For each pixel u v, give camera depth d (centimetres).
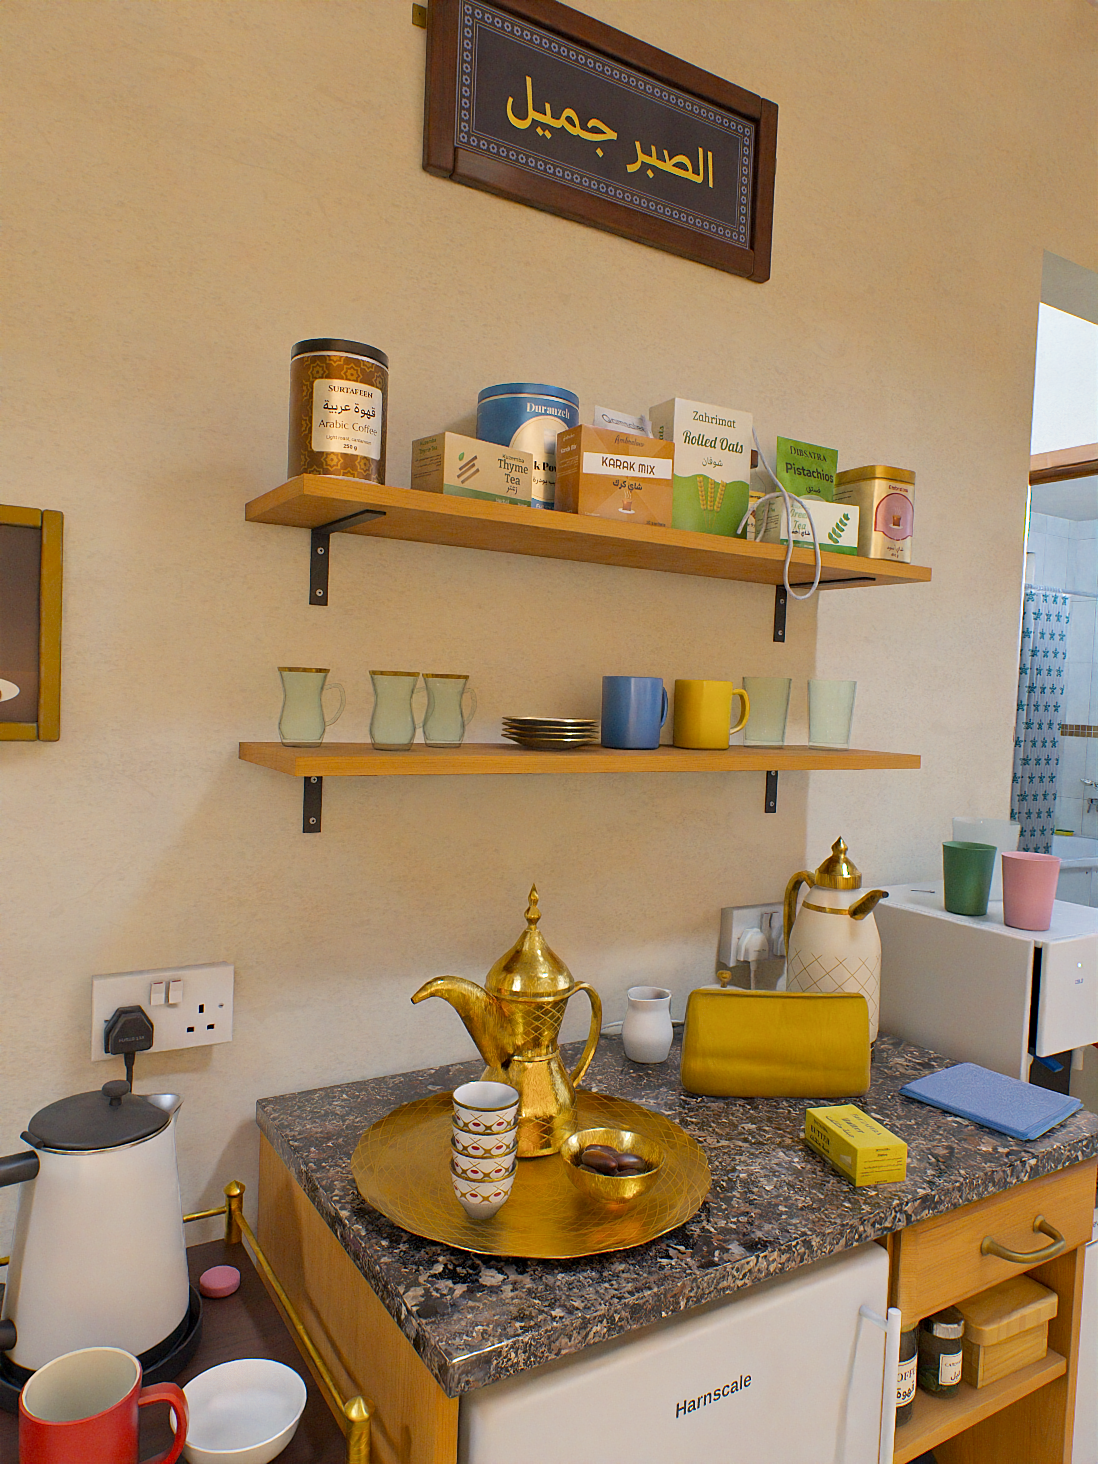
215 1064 116.5
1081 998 139.3
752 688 157.1
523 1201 95.2
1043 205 188.4
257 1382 83.4
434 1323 77.2
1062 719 650.3
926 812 181.1
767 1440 92.9
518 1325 77.3
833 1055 123.1
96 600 106.9
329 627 120.5
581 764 115.0
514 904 136.5
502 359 130.6
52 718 103.3
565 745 121.4
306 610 118.9
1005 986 138.7
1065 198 191.9
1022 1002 136.5
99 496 106.4
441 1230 89.6
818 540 135.1
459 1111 90.6
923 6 168.2
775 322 155.0
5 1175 81.9
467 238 127.0
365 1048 126.3
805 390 159.2
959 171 175.4
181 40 108.0
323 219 117.2
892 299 168.4
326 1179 98.7
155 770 111.0
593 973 144.2
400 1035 128.7
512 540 121.3
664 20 140.8
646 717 130.4
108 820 108.8
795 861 164.3
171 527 110.4
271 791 118.0
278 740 118.1
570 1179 95.4
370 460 101.0
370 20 118.7
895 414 170.5
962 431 180.0
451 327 126.5
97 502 106.4
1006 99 180.9
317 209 116.8
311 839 120.9
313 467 99.3
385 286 121.7
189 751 112.8
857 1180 101.4
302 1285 103.1
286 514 108.7
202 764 113.7
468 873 132.5
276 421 115.7
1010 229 183.7
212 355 111.6
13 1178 82.5
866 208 163.9
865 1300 99.1
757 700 157.8
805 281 157.8
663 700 138.5
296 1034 121.4
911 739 177.7
